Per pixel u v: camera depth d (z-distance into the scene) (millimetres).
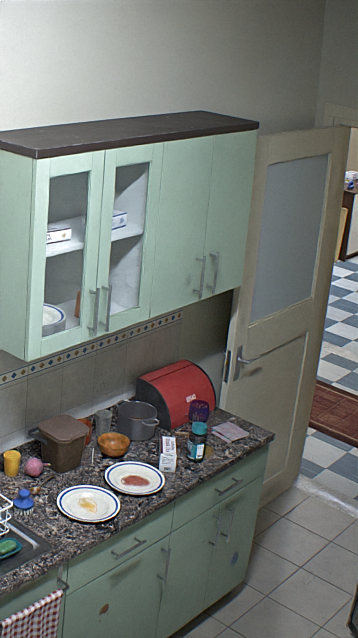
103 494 3239
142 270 3261
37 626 2816
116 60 3360
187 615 3669
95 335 3089
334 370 6556
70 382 3619
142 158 3101
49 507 3177
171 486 3329
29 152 2767
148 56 3482
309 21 4264
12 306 2962
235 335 4072
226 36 3807
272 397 4522
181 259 3408
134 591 3302
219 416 3888
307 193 4272
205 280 3560
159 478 3350
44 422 3453
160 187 3214
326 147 4269
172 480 3371
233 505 3680
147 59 3482
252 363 4277
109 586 3169
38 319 2935
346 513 4696
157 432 3739
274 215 4095
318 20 4323
